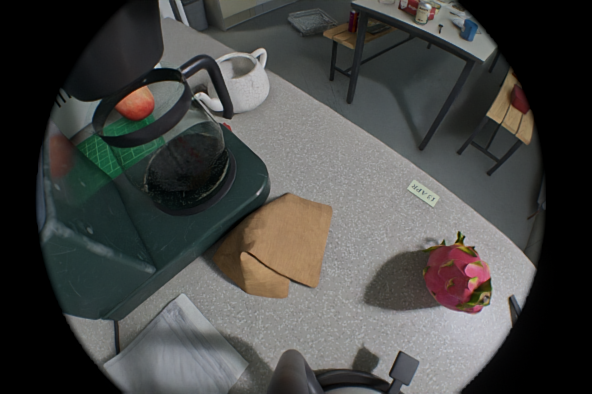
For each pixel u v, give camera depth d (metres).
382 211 0.340
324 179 0.373
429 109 1.726
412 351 0.248
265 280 0.271
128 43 0.136
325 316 0.275
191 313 0.282
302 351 0.257
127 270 0.221
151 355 0.251
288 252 0.284
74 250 0.158
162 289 0.300
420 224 0.326
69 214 0.162
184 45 0.639
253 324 0.275
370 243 0.317
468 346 0.242
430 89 1.851
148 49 0.156
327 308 0.280
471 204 1.307
